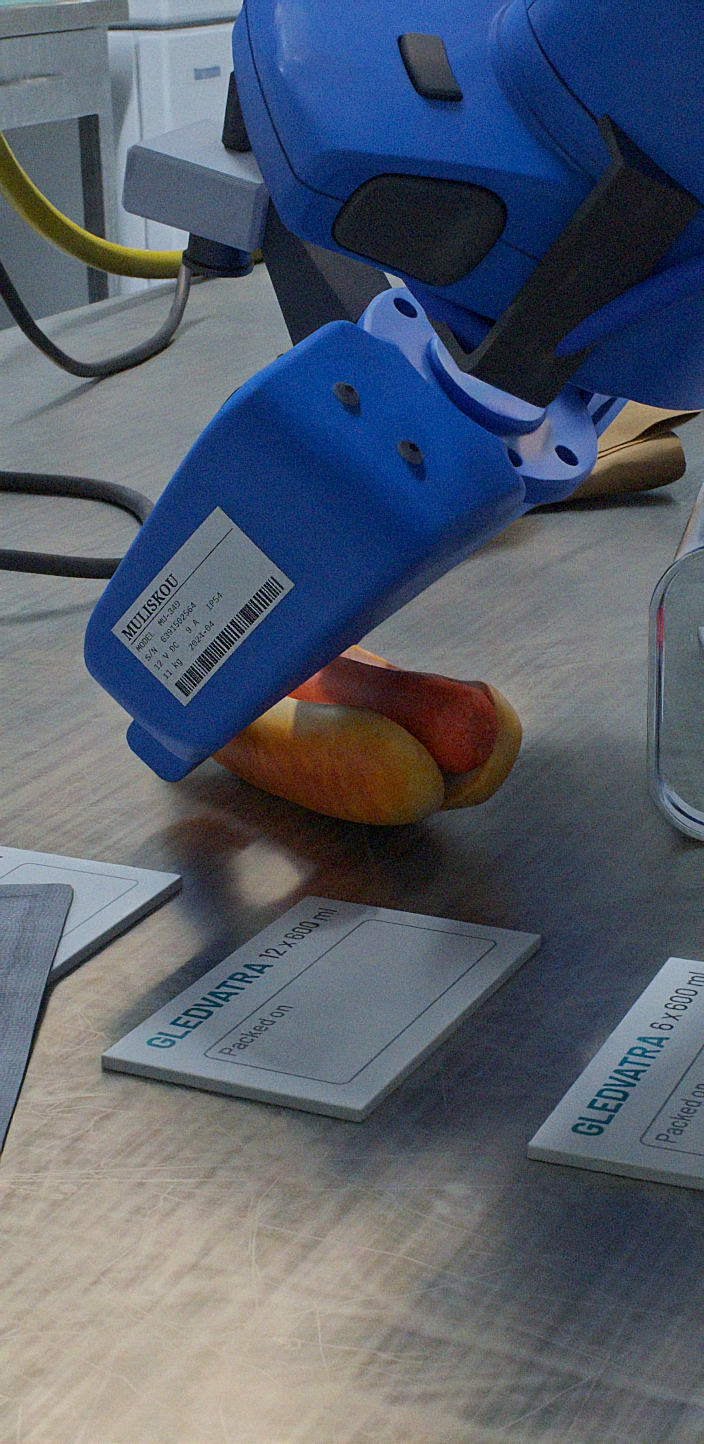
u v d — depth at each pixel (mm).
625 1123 435
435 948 509
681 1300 386
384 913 527
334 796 562
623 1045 465
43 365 1168
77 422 1040
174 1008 485
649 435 892
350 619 489
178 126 3958
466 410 546
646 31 470
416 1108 449
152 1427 358
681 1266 396
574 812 590
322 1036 472
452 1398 363
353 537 486
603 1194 418
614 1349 374
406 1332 380
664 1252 400
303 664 495
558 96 481
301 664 495
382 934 517
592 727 648
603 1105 442
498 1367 370
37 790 614
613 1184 421
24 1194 423
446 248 484
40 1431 358
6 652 727
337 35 490
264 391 493
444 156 472
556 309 482
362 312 560
